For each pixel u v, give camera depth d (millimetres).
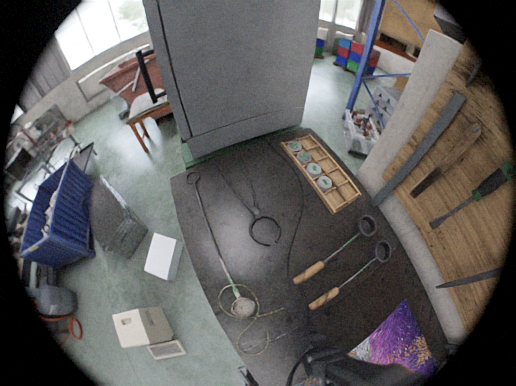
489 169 123
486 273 111
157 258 1052
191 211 543
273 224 524
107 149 1934
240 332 343
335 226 517
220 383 620
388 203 498
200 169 636
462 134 159
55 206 717
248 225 522
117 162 1764
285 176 620
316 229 514
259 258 467
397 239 475
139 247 1208
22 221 574
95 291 879
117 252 983
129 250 1119
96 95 2860
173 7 208
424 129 269
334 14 3767
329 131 2022
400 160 383
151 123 2182
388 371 67
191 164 702
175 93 431
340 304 379
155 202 1461
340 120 2185
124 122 2313
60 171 994
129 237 1084
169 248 1104
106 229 927
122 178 1616
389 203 494
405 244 446
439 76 172
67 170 968
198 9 242
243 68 466
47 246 593
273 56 465
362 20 4162
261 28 359
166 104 1494
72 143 2209
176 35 280
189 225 516
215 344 828
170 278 1029
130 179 1608
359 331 318
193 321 921
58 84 1741
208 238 496
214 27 308
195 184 590
